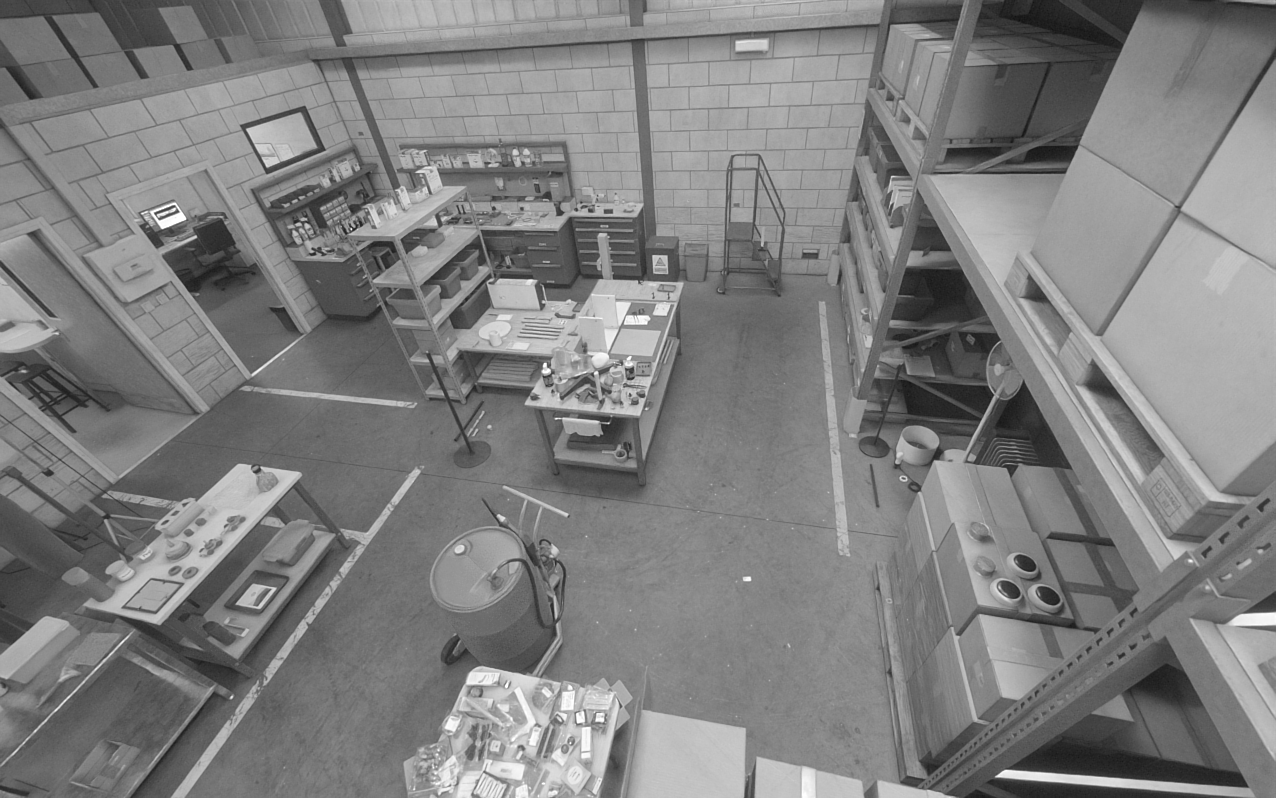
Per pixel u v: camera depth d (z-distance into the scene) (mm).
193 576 2781
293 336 6404
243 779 2753
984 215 2504
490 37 5575
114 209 4425
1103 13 3467
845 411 4455
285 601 3354
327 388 5490
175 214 7485
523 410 4976
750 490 4025
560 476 4279
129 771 2647
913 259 3569
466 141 6502
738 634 3165
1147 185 1309
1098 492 1266
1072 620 1945
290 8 6088
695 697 2908
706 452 4374
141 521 4219
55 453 4186
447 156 6439
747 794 1819
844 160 5719
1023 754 1581
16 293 4909
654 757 1657
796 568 3481
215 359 5360
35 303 4607
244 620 3235
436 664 3153
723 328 5855
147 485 4540
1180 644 997
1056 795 2368
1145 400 1246
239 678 3171
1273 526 855
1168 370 1186
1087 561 2154
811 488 3998
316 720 2954
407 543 3864
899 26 4492
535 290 5084
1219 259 1081
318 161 6320
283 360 5986
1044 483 2436
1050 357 1622
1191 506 1061
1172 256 1208
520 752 2119
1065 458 3452
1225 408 1032
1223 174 1084
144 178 4617
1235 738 874
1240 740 865
